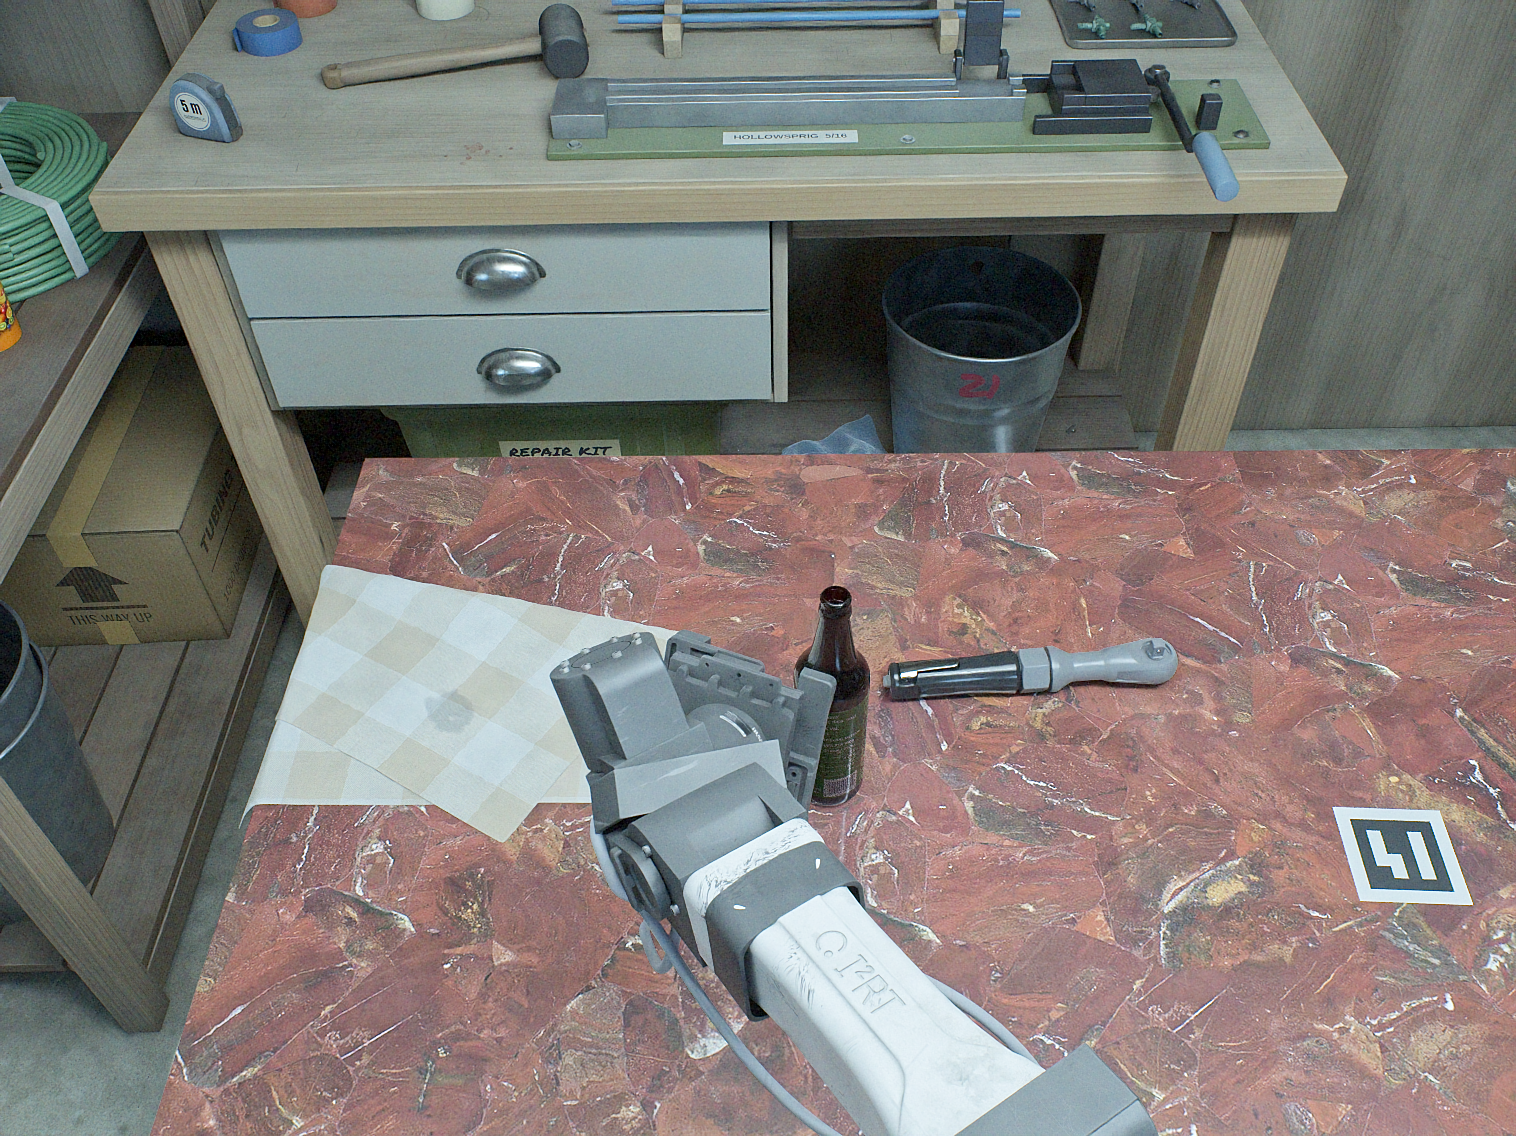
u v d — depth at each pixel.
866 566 1.257
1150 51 1.621
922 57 1.617
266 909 1.012
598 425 1.861
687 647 0.768
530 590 1.240
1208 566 1.252
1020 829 1.053
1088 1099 0.445
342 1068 0.925
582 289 1.536
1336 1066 0.918
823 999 0.506
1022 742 1.112
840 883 0.555
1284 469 1.345
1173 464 1.352
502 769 1.096
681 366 1.619
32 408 1.449
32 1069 1.670
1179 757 1.100
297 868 1.036
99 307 1.583
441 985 0.967
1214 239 1.576
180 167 1.453
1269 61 1.599
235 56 1.640
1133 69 1.478
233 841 1.899
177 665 2.000
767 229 1.481
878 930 0.532
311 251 1.495
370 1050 0.934
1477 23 1.935
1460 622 1.199
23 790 1.559
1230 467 1.348
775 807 0.597
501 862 1.038
